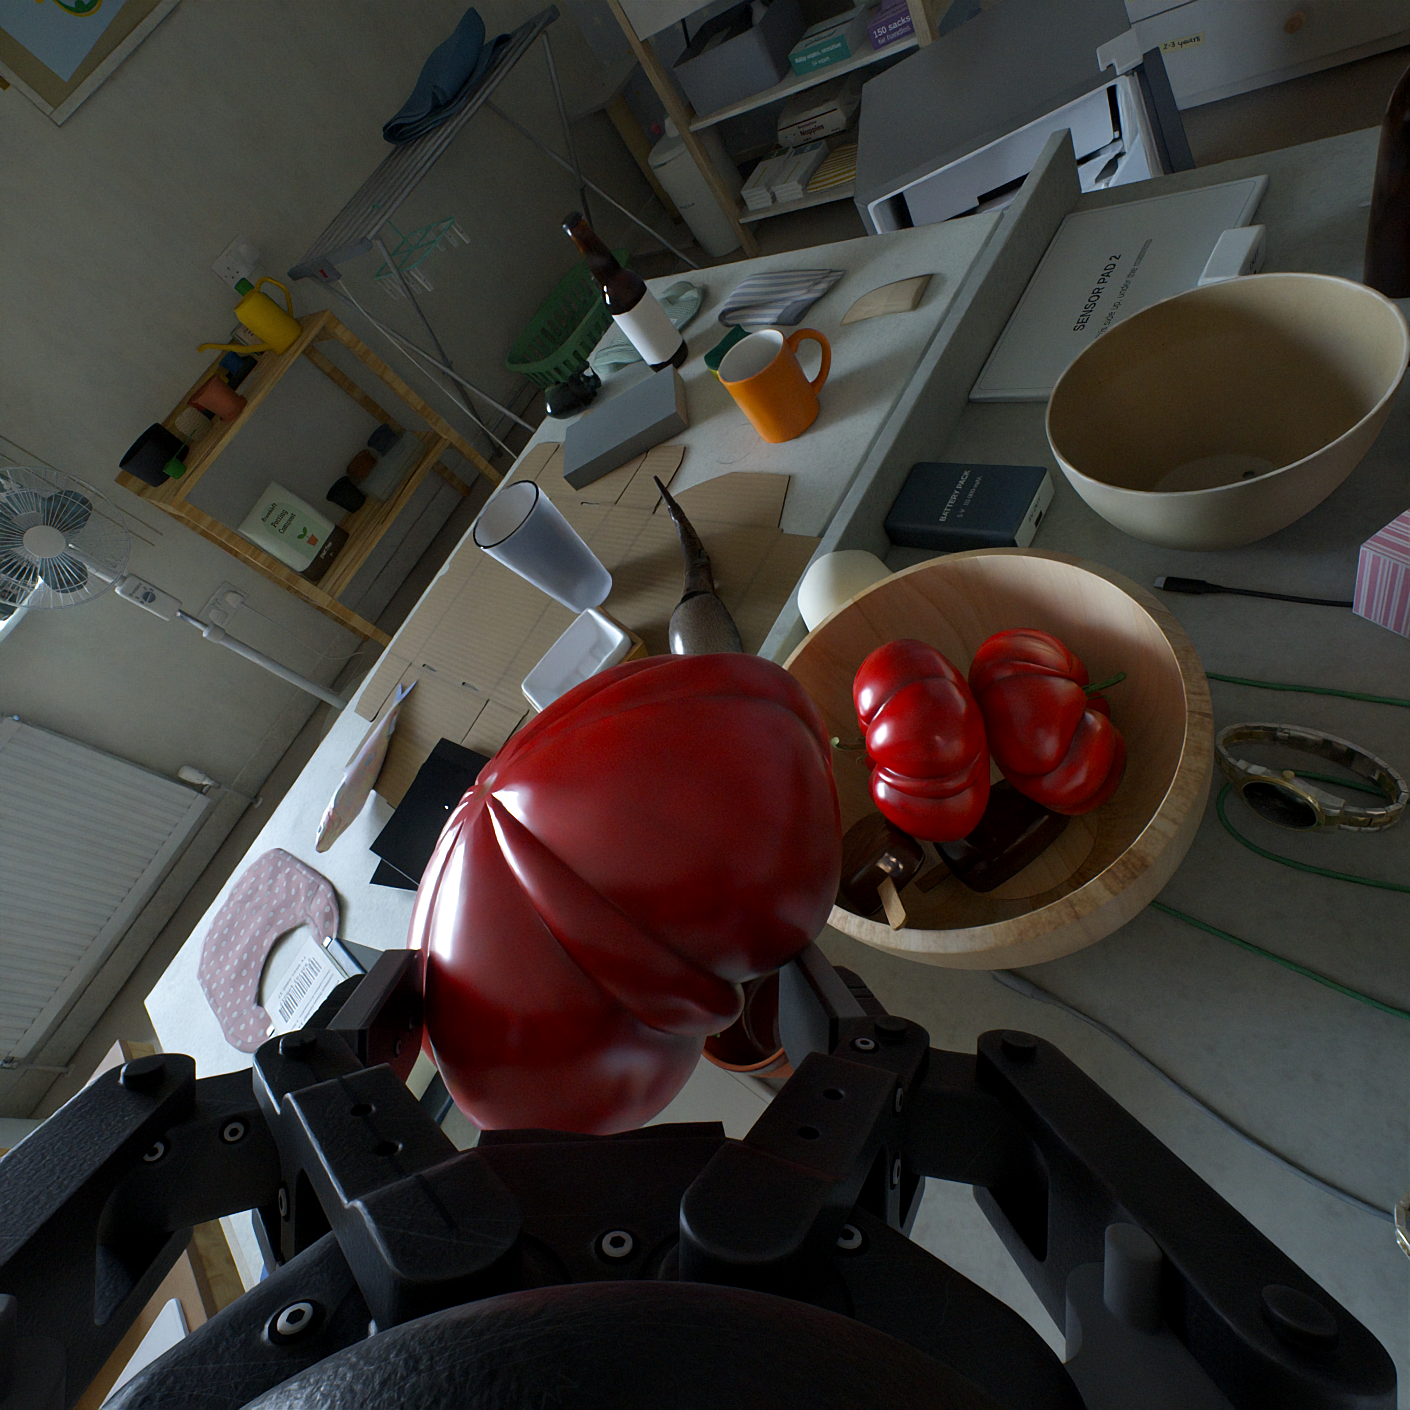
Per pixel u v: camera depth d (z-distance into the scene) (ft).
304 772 3.532
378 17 7.984
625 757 0.483
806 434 2.791
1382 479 1.660
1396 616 1.466
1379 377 1.500
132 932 8.253
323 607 8.165
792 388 2.667
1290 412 1.729
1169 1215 0.272
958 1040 1.559
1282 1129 1.249
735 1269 0.217
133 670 7.768
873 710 1.364
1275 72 5.579
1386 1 4.992
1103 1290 0.270
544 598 3.154
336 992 0.471
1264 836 1.453
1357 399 1.571
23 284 6.612
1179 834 1.104
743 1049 1.739
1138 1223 0.269
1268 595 1.649
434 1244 0.220
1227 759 1.467
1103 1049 1.423
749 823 0.442
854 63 6.409
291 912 3.021
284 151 7.672
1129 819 1.512
